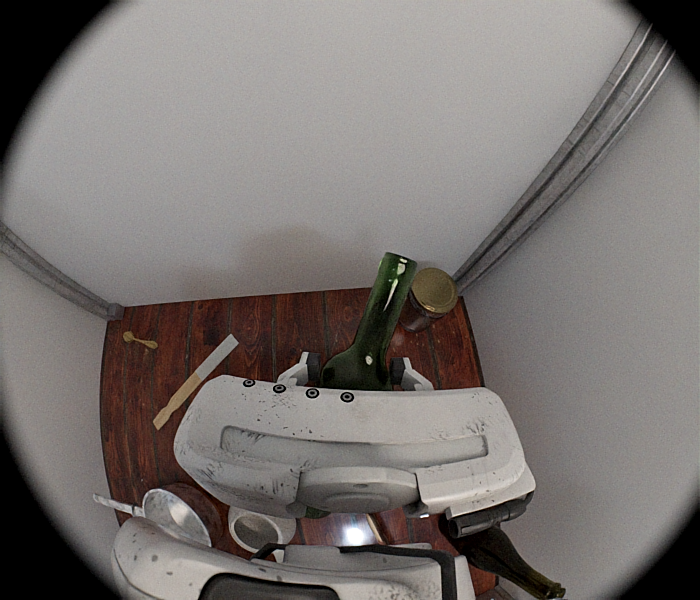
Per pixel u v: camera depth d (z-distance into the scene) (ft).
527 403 1.039
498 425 0.349
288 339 1.424
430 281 1.213
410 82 0.438
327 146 0.615
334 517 0.976
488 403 0.404
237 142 0.520
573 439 0.673
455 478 0.256
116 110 0.226
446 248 1.294
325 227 0.990
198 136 0.450
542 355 0.963
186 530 0.668
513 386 1.174
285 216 0.877
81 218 0.437
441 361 1.508
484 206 0.963
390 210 0.945
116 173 0.398
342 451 0.306
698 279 0.187
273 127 0.511
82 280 0.764
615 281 0.549
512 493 0.245
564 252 0.802
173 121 0.369
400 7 0.234
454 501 0.234
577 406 0.698
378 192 0.839
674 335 0.283
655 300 0.371
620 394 0.486
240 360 1.311
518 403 1.114
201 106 0.370
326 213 0.907
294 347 1.409
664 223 0.298
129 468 0.744
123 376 1.036
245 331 1.395
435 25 0.274
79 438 0.515
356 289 1.643
